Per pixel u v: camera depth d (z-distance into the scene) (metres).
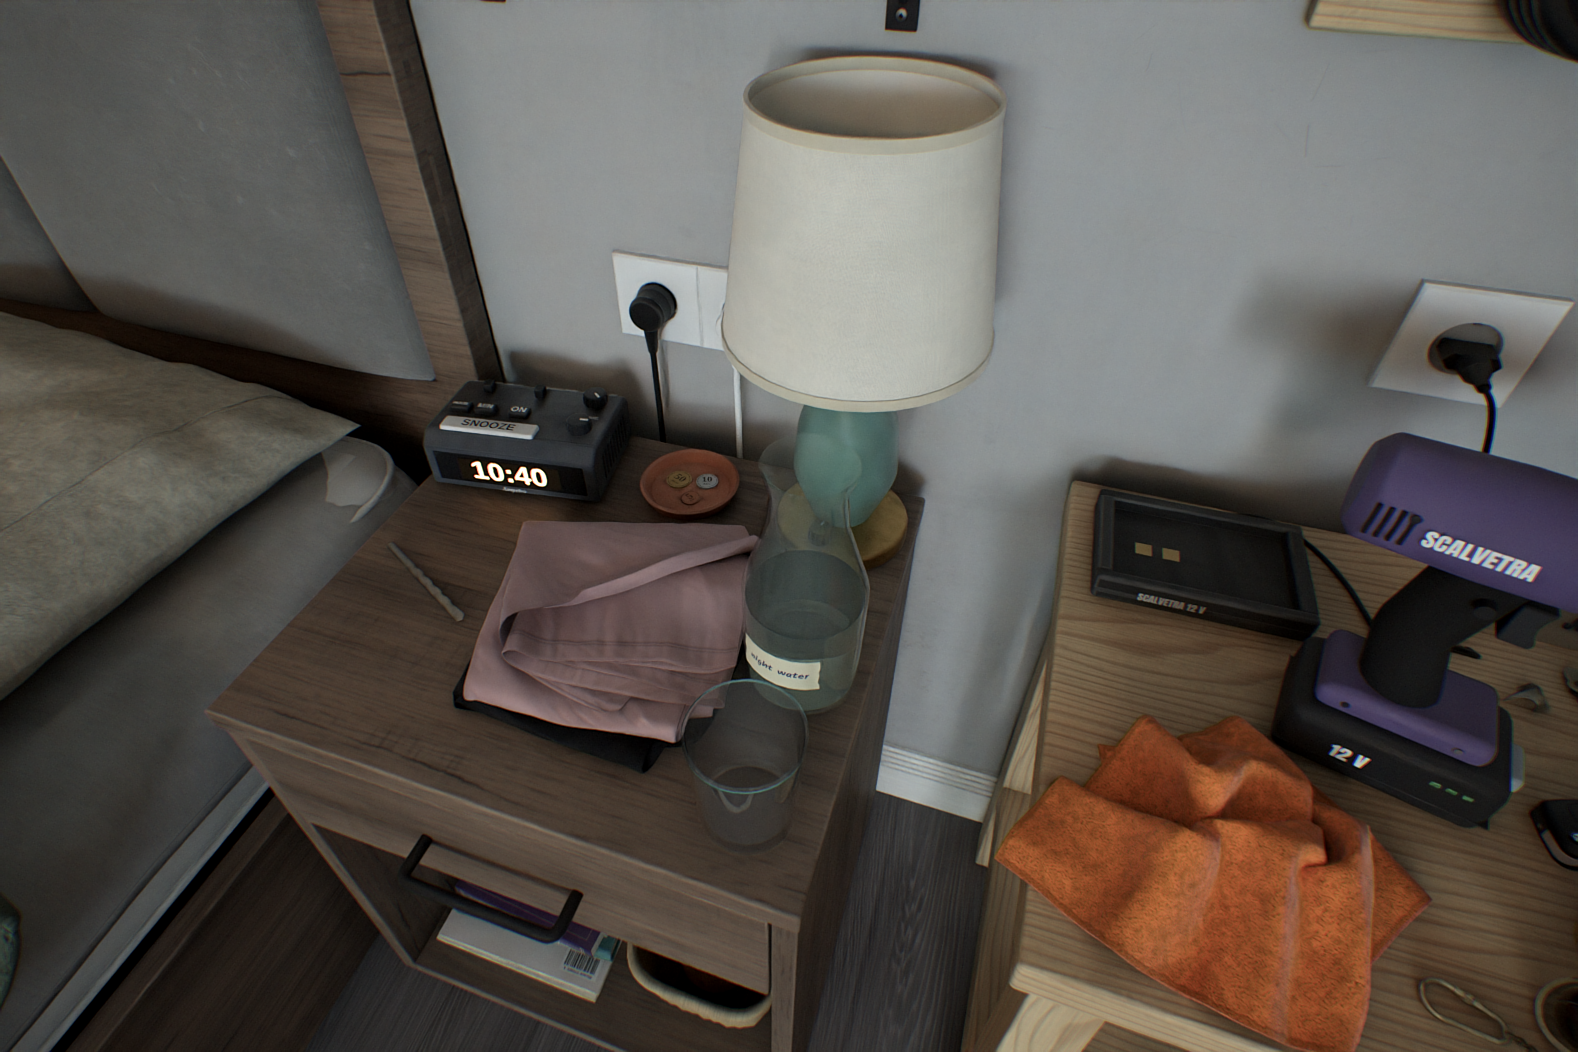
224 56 0.693
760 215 0.521
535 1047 0.976
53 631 0.642
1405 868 0.493
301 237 0.798
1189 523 0.688
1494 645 0.609
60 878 0.612
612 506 0.791
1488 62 0.493
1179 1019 0.439
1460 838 0.506
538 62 0.688
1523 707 0.571
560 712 0.603
